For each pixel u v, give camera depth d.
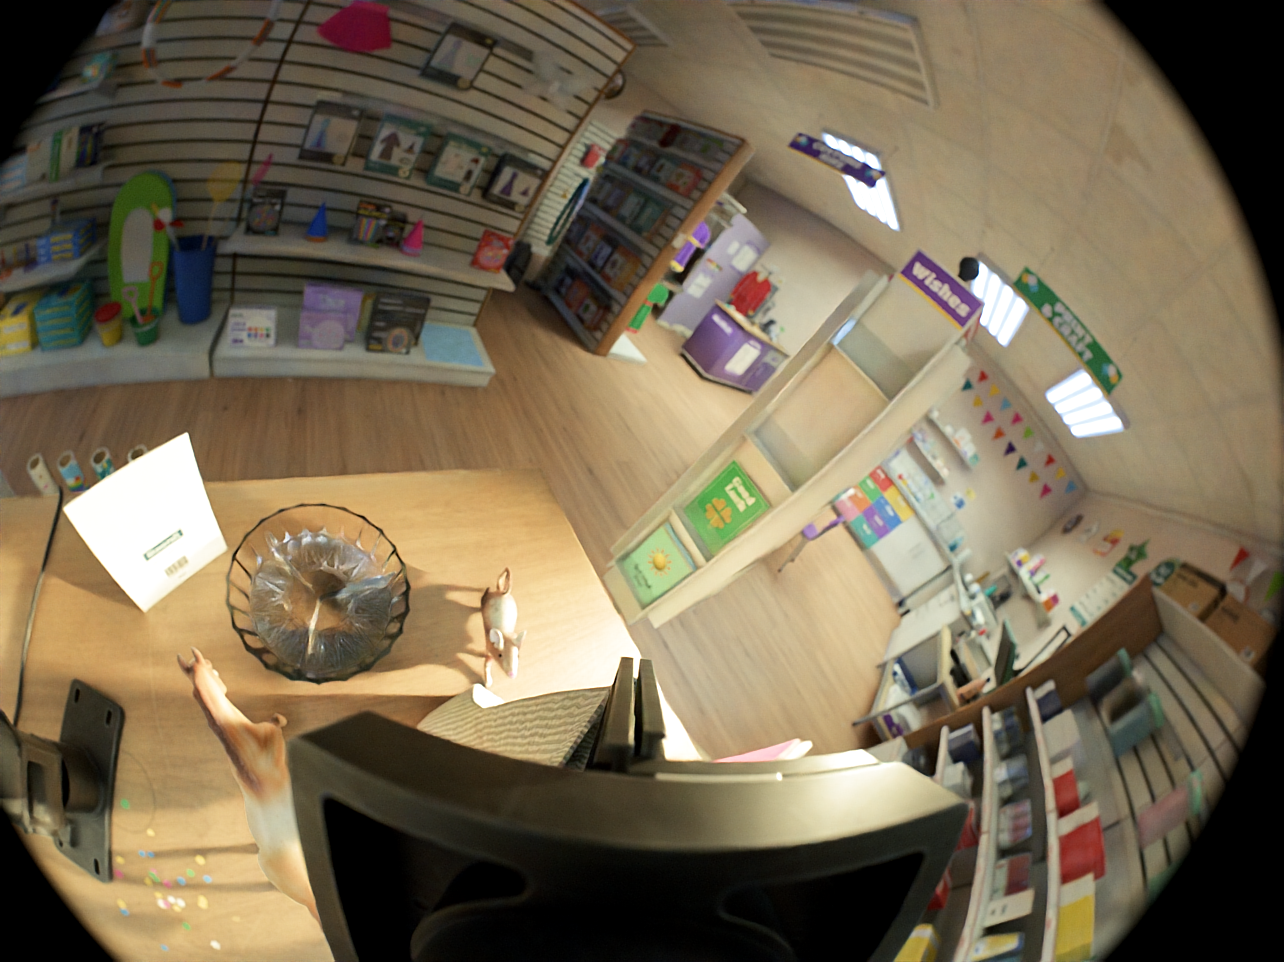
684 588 0.881
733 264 5.174
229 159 0.726
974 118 0.699
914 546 3.558
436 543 0.446
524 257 3.172
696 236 3.176
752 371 5.021
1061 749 0.547
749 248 5.007
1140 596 0.563
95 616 0.123
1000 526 3.093
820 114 1.802
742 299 5.498
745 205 5.284
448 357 1.995
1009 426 2.959
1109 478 1.542
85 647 0.099
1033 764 0.750
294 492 0.367
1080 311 0.996
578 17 0.945
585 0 1.538
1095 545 1.499
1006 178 0.856
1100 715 0.542
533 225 4.507
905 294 0.488
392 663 0.324
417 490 0.478
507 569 0.421
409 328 1.702
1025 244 1.130
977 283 2.027
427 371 1.903
